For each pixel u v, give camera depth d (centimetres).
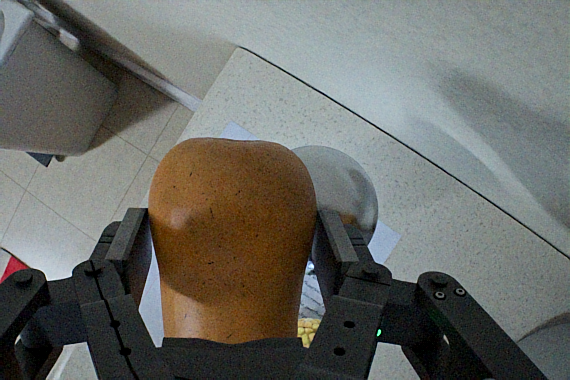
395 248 39.2
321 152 25.8
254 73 39.3
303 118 39.3
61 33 131.2
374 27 21.6
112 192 130.6
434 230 39.2
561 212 29.5
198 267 13.6
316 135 39.3
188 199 13.3
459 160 34.0
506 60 16.9
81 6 69.4
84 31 109.5
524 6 13.1
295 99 39.3
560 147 20.7
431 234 39.2
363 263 12.7
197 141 14.5
